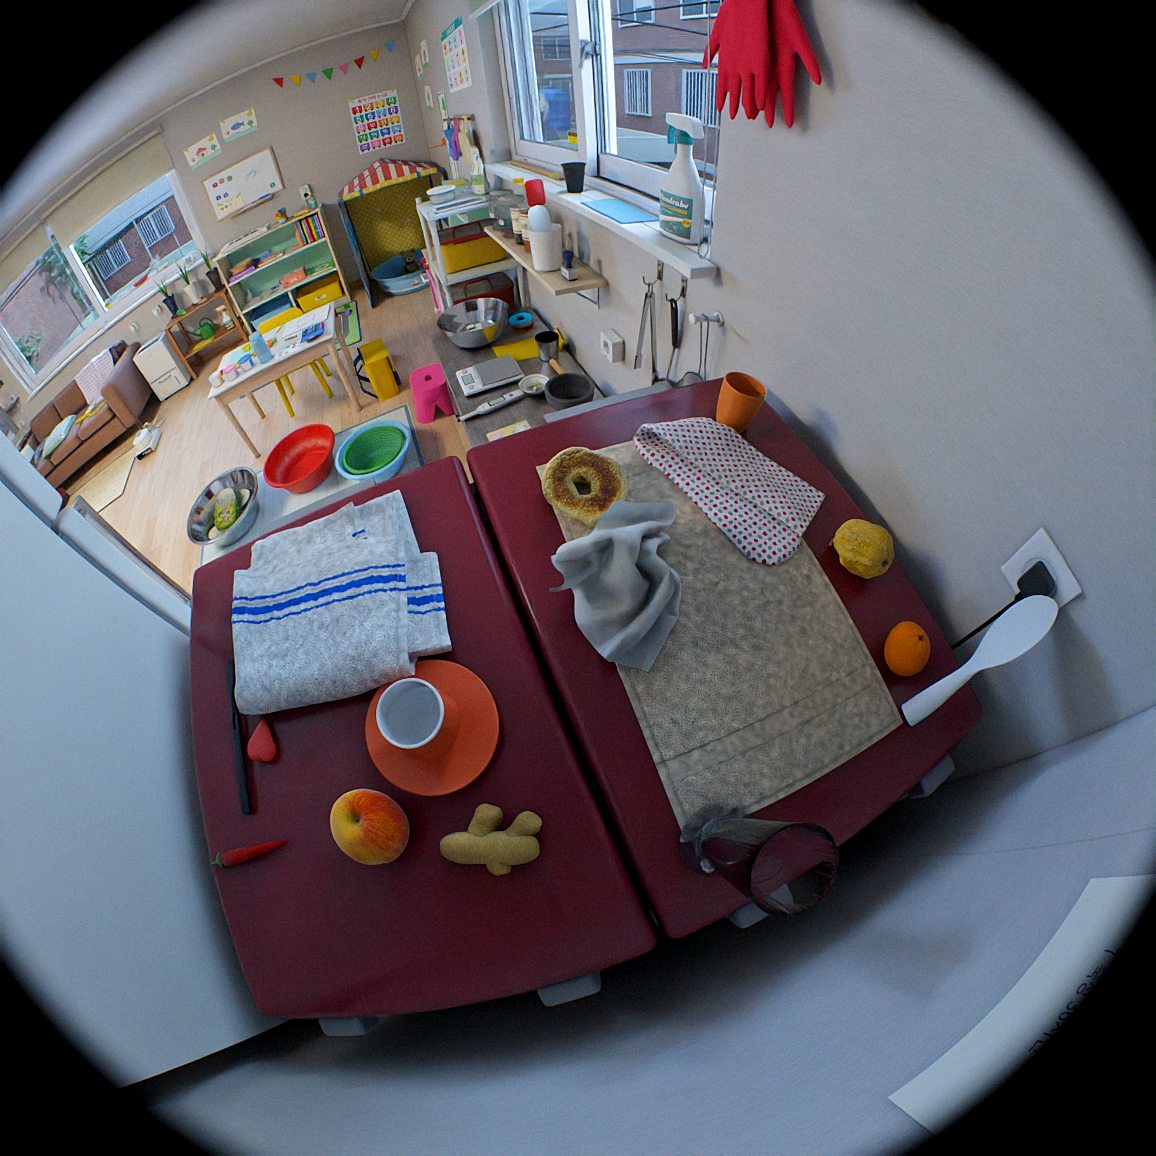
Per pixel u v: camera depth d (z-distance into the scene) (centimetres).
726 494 53.0
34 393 196.7
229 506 181.2
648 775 39.4
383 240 291.4
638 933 31.9
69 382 221.4
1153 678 15.3
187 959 27.7
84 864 22.0
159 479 220.9
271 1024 31.7
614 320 113.1
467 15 76.0
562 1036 32.6
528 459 59.3
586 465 53.6
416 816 38.6
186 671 56.8
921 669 38.3
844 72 20.9
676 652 44.8
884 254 34.6
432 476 59.2
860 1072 10.7
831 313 47.9
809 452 57.5
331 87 161.8
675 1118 13.8
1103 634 22.0
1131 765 13.6
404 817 35.9
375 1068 28.2
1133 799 11.0
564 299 140.1
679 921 32.1
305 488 190.8
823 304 48.4
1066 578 26.0
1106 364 15.2
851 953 25.6
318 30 105.7
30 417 210.6
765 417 61.2
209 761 41.2
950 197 22.0
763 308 60.3
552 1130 15.3
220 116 138.6
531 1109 18.7
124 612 45.3
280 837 37.1
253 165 186.5
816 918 37.5
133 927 23.4
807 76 25.1
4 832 13.9
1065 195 10.5
